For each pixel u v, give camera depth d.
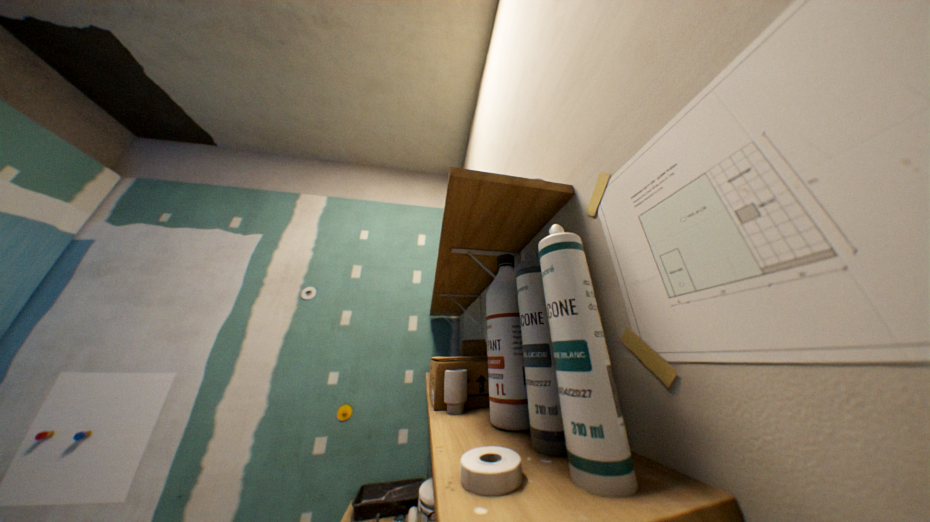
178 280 1.215
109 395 0.965
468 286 0.820
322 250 1.467
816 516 0.111
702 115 0.182
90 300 1.084
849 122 0.111
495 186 0.330
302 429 1.085
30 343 0.961
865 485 0.098
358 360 1.260
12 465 0.801
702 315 0.174
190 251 1.288
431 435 0.286
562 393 0.194
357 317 1.350
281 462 1.018
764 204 0.143
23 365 0.926
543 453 0.224
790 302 0.129
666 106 0.214
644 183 0.233
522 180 0.335
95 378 0.975
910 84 0.093
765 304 0.140
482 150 1.125
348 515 0.901
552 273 0.230
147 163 1.503
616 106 0.277
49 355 0.963
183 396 1.029
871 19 0.103
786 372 0.128
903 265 0.094
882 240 0.100
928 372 0.086
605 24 0.304
